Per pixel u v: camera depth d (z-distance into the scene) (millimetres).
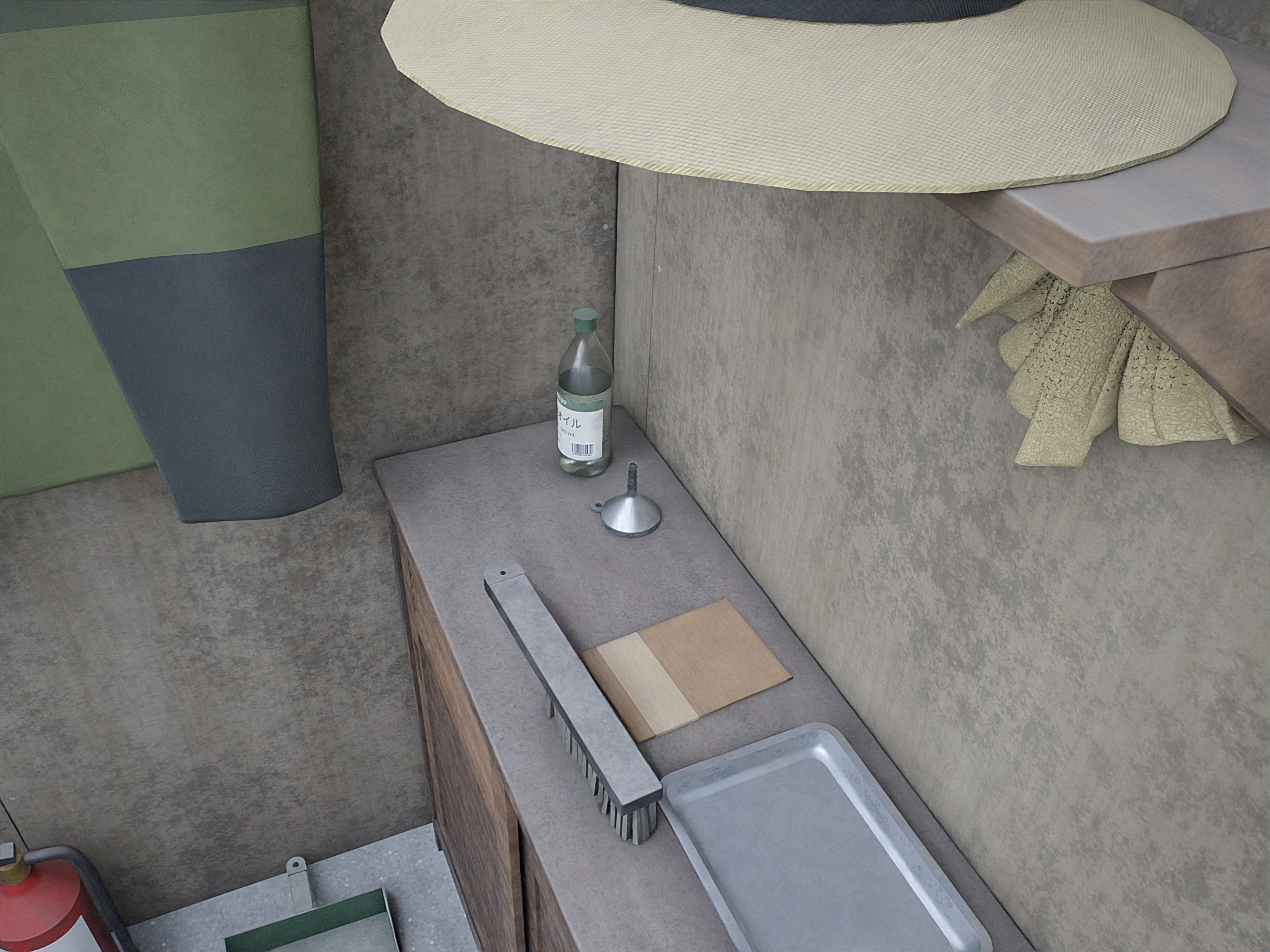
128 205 925
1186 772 673
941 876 886
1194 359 405
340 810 1769
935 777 949
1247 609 602
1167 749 684
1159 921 726
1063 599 742
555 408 1462
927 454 849
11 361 999
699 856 894
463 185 1217
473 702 1049
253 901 1765
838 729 1034
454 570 1191
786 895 892
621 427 1415
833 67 398
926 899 891
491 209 1249
